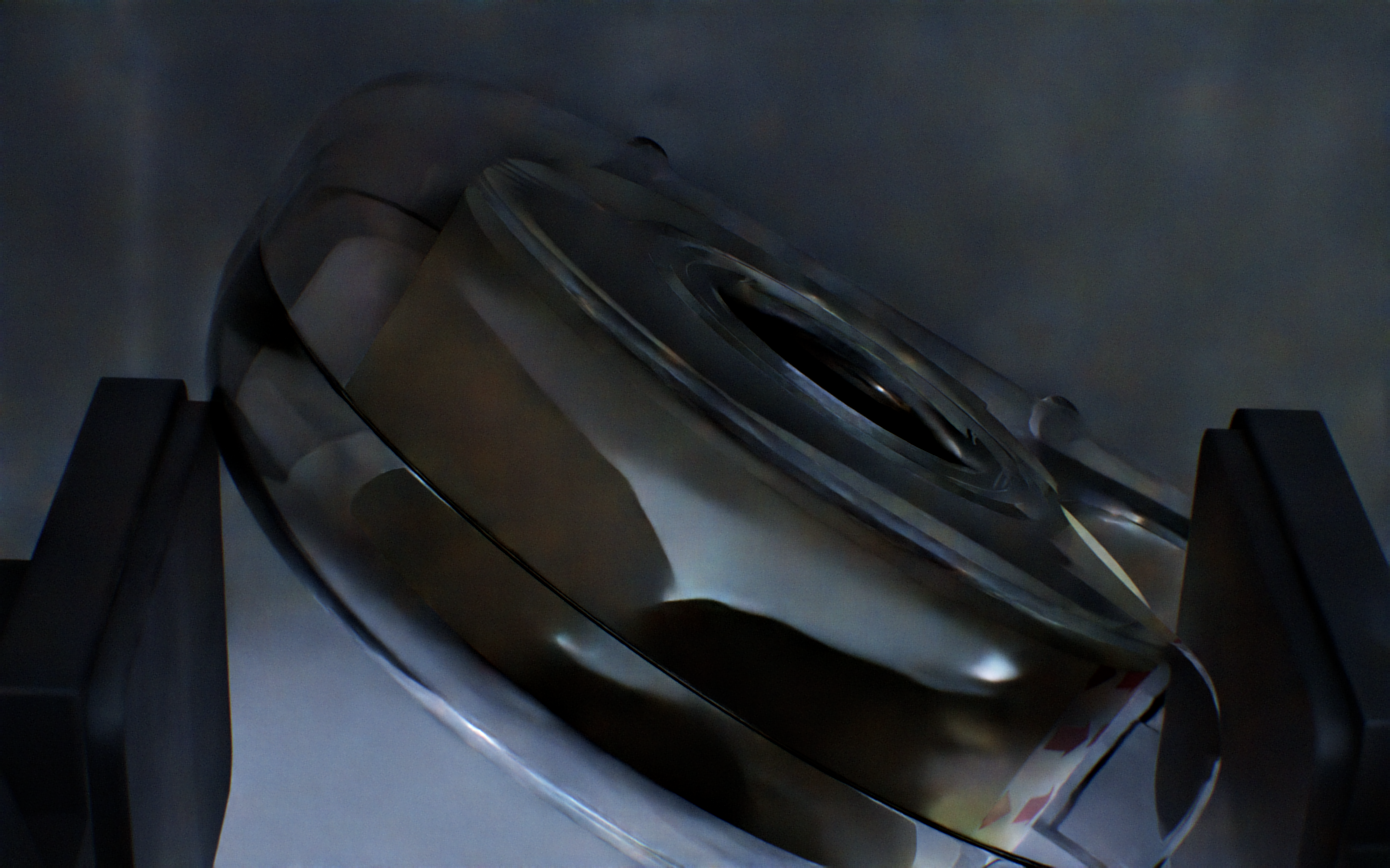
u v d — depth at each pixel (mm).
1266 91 230
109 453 172
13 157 224
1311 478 174
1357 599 161
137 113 223
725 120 227
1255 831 166
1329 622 159
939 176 230
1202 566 184
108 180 225
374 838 245
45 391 230
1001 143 230
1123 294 235
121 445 173
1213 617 180
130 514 165
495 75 225
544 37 224
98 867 155
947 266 233
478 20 223
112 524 164
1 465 232
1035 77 228
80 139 224
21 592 157
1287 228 234
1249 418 181
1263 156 232
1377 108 231
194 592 176
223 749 191
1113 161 231
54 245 226
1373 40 229
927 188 230
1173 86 229
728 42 225
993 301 234
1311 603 163
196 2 221
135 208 226
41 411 231
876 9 225
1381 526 243
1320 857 155
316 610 238
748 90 227
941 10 226
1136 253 234
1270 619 164
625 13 224
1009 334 235
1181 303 235
